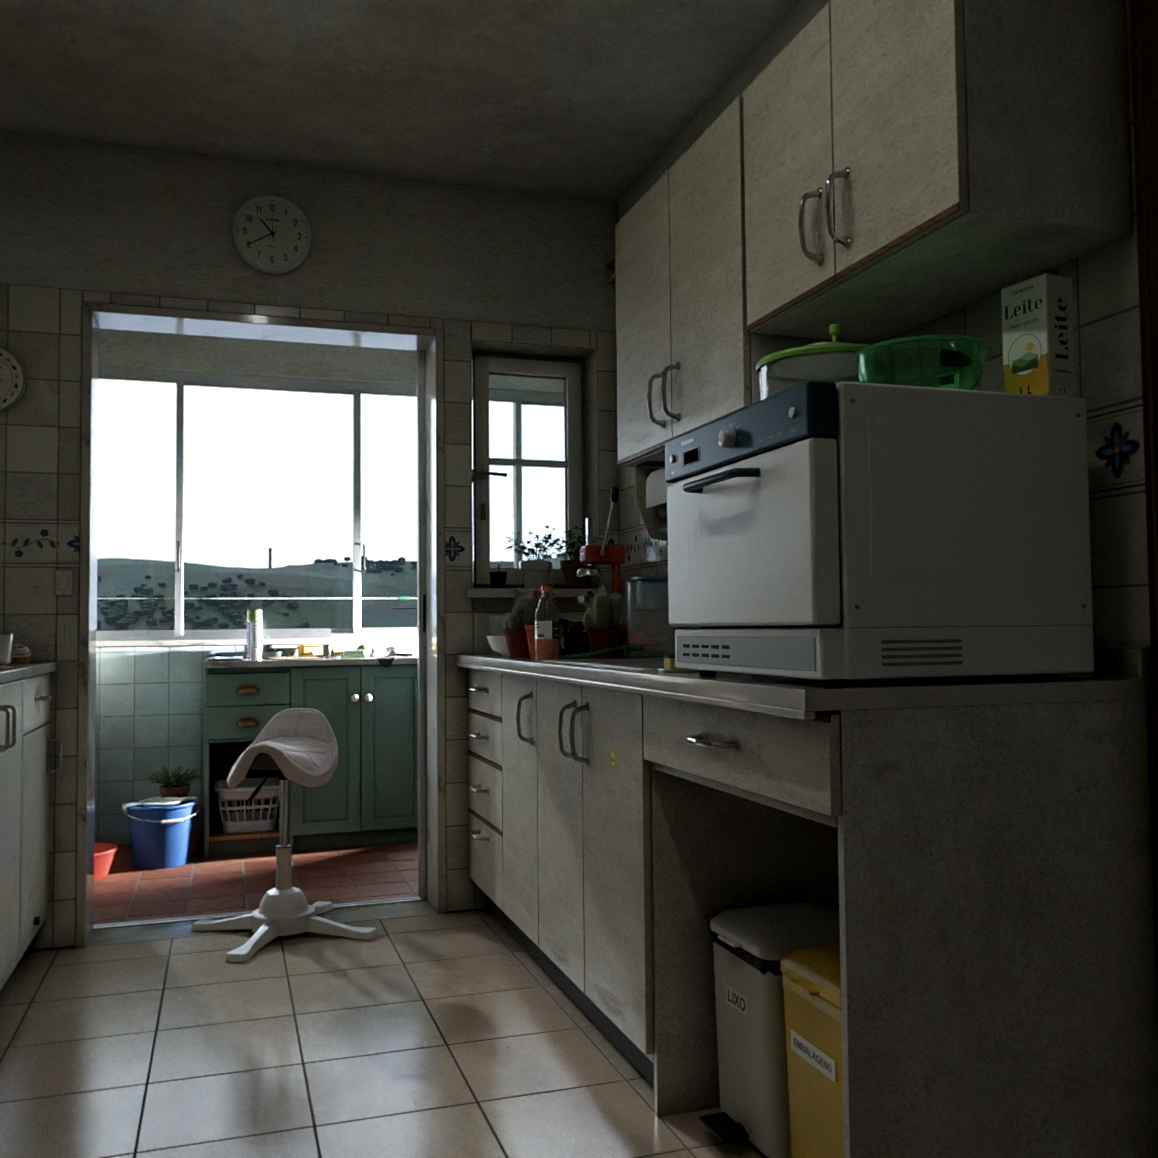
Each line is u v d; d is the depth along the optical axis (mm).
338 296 3786
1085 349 1860
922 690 1592
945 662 1628
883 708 1571
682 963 2232
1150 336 1711
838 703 1548
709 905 2256
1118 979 1681
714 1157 2032
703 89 3263
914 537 1622
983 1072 1597
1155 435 1703
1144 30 1727
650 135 3565
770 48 2962
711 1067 2241
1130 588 1766
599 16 2868
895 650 1603
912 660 1613
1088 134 1741
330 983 3054
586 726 2582
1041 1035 1632
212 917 3759
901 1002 1560
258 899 4018
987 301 2101
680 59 3089
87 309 3520
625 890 2327
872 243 1881
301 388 5469
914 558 1620
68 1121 2209
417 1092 2330
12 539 3427
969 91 1673
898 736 1579
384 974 3129
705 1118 2105
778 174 2203
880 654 1596
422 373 4075
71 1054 2559
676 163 2704
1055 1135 1632
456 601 3859
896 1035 1555
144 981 3088
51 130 3488
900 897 1567
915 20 1766
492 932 3551
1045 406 1709
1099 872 1679
